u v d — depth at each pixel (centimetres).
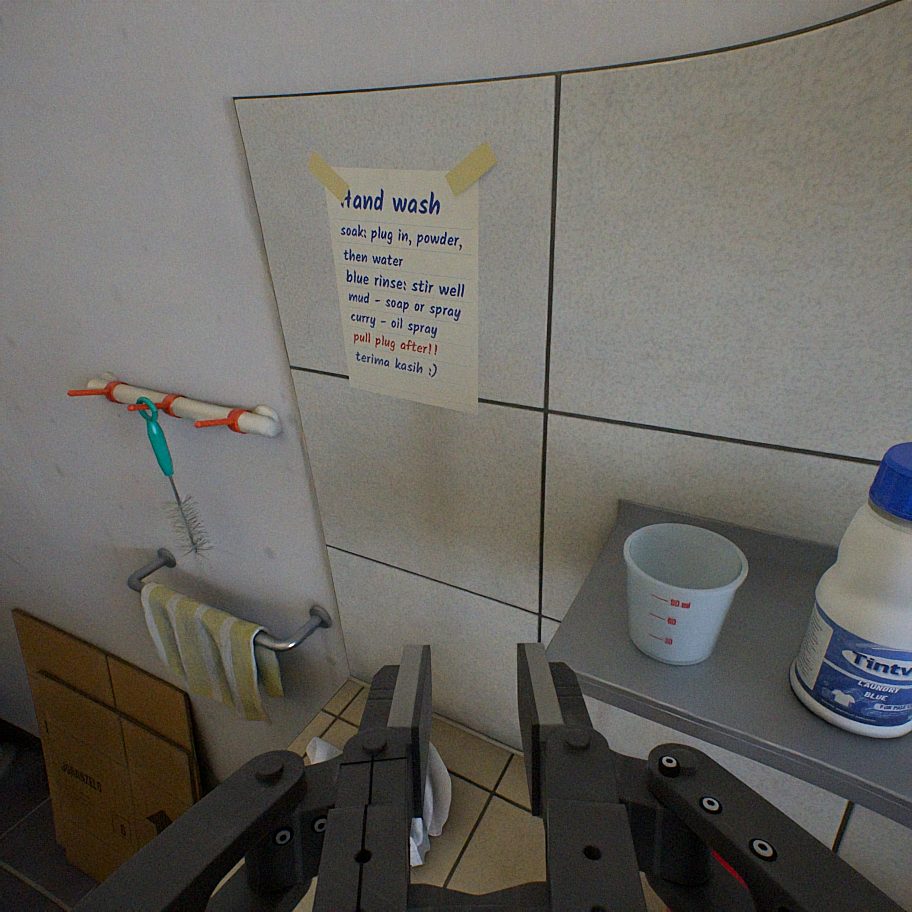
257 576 75.1
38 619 121.2
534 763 12.5
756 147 30.7
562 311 39.3
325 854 8.6
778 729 29.1
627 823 9.1
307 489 62.3
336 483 58.4
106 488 83.3
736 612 36.1
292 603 74.1
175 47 45.5
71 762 129.5
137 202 54.7
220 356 59.1
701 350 36.3
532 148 35.7
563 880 8.2
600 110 33.2
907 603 25.0
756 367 35.3
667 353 37.3
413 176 39.9
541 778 12.3
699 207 33.0
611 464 42.7
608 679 32.0
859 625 26.2
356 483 57.0
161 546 83.6
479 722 65.2
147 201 54.1
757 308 33.8
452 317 43.3
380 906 7.9
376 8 37.3
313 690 81.8
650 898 52.1
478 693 62.9
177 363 62.9
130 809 122.9
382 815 9.3
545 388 42.6
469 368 44.6
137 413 70.9
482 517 51.1
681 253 34.4
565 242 37.2
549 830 9.0
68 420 79.4
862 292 31.3
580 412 42.0
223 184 49.1
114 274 61.0
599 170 34.5
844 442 34.9
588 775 10.7
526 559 50.9
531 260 38.7
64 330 70.0
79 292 65.2
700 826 9.9
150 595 75.8
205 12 43.1
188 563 82.1
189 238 53.7
